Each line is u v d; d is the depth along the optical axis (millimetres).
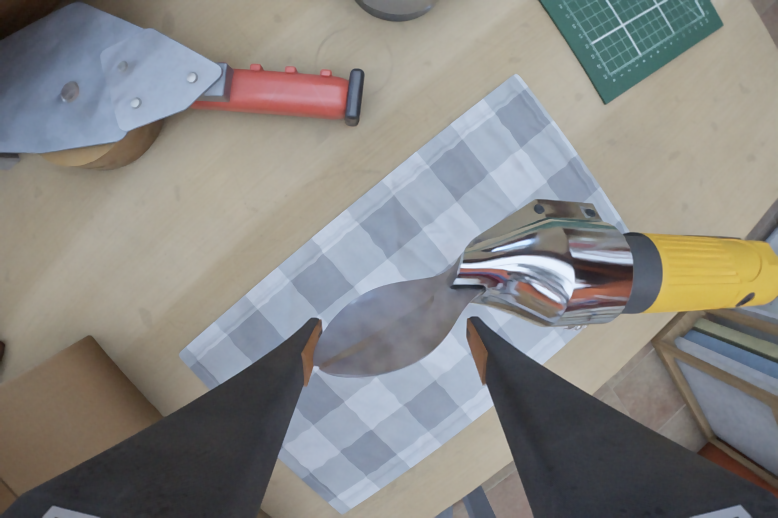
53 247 318
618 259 167
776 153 352
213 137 318
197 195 322
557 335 353
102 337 329
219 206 324
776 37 1211
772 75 342
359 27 316
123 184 317
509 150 333
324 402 346
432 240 337
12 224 313
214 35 309
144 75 253
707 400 1204
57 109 253
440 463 361
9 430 199
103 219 319
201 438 82
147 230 322
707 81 338
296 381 123
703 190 349
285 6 310
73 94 251
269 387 107
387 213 332
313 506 358
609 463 70
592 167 340
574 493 65
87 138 257
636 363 1301
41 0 274
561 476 70
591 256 164
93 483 64
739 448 1169
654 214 348
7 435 195
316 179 327
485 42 323
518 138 332
